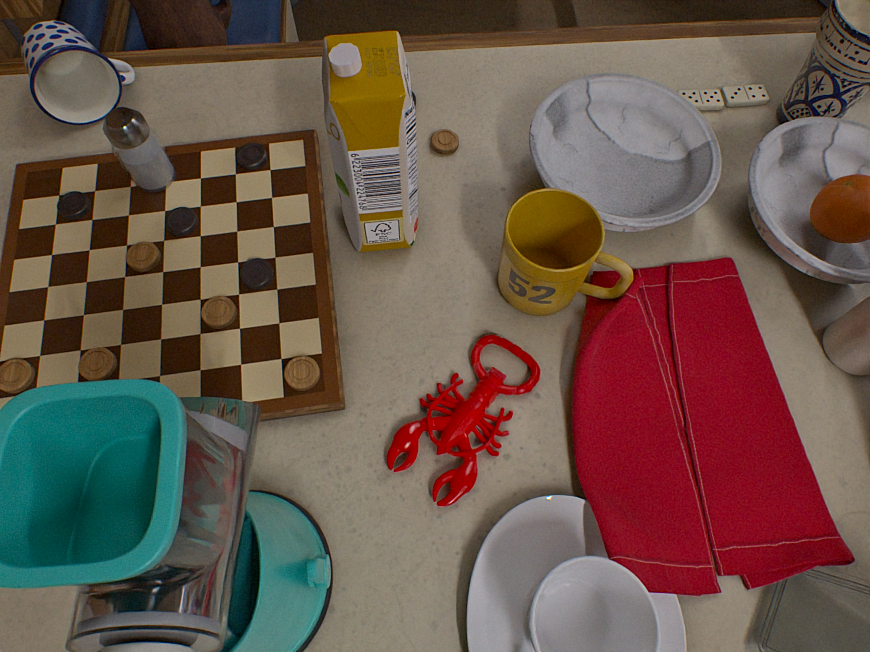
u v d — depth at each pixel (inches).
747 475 19.41
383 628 17.63
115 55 27.37
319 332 20.90
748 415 20.26
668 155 23.64
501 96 26.27
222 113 25.67
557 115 23.24
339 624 17.66
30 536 10.26
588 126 24.11
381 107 16.27
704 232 23.49
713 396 20.51
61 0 46.12
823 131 22.91
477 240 23.20
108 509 11.44
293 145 24.28
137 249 21.87
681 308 21.86
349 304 21.99
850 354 20.37
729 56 27.49
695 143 22.89
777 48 27.75
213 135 25.17
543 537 18.41
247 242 22.36
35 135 25.07
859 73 21.75
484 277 22.53
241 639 13.26
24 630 17.46
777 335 21.70
